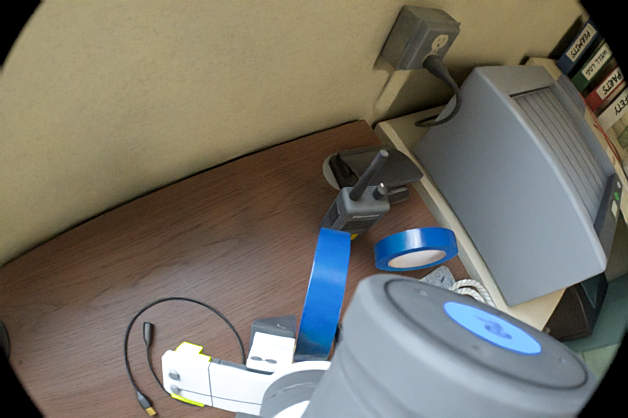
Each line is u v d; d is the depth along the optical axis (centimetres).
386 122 63.0
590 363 71.3
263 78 36.3
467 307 5.7
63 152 26.1
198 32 25.0
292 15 29.0
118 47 20.9
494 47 57.2
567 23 60.7
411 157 60.0
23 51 13.4
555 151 40.4
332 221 38.4
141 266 36.9
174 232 40.2
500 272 48.7
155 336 33.4
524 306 50.6
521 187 39.6
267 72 35.7
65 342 28.7
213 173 45.5
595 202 38.8
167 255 38.6
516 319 6.2
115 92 25.0
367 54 41.7
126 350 31.4
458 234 54.3
